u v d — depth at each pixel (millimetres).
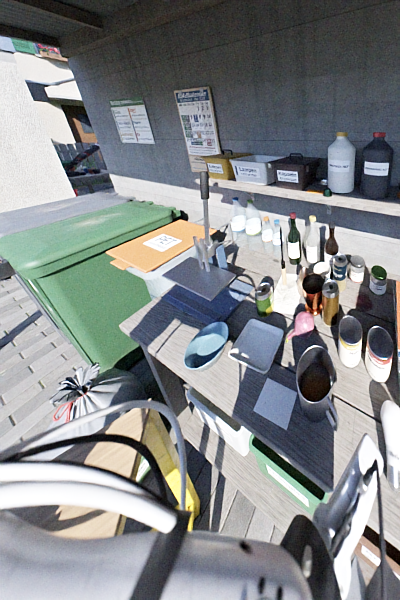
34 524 330
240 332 576
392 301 683
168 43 954
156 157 1292
